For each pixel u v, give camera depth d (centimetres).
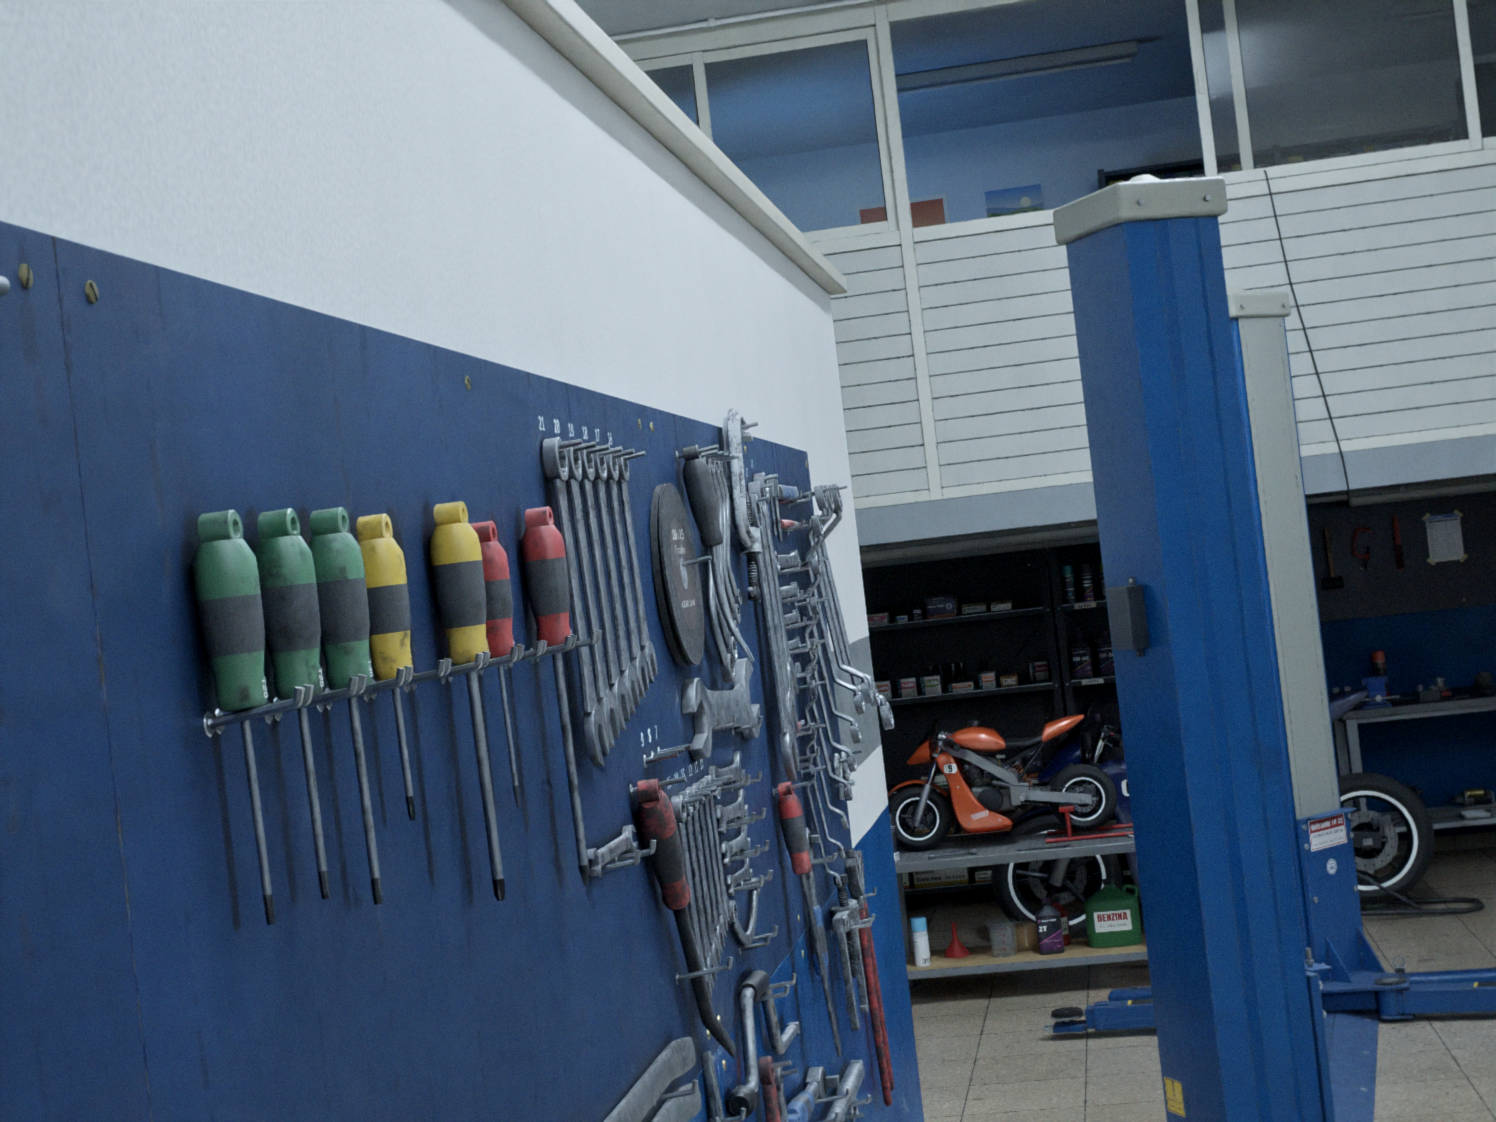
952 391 897.4
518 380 168.1
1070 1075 767.9
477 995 140.2
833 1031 264.2
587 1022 166.5
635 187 233.0
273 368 117.3
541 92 194.8
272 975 107.8
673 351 244.0
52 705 88.7
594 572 182.4
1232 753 525.9
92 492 94.4
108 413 96.8
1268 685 531.8
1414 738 1162.8
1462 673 1158.6
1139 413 526.8
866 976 327.3
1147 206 524.8
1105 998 888.8
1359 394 872.2
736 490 254.3
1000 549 1195.9
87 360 95.4
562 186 198.8
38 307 91.4
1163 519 525.0
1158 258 527.6
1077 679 1146.2
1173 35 1027.2
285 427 118.0
